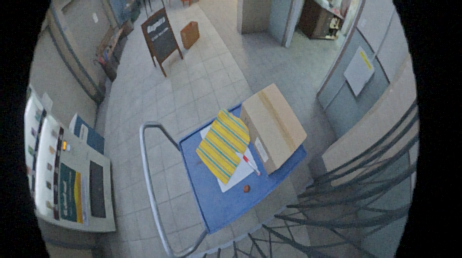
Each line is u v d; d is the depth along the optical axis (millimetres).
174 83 1842
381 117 250
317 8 1645
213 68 1902
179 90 1780
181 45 2232
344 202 366
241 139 753
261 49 2062
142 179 1326
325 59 2068
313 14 1851
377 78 415
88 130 1127
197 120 1581
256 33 2281
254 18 2040
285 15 1658
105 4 1688
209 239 1089
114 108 1799
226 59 1969
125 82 2026
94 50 1639
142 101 1774
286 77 1799
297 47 2145
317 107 1581
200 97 1709
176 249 1039
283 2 1541
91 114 1593
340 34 3032
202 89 1757
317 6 1614
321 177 1041
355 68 702
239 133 767
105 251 850
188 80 1841
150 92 1824
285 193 1207
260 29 2290
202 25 2495
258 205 1192
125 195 1238
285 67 1886
